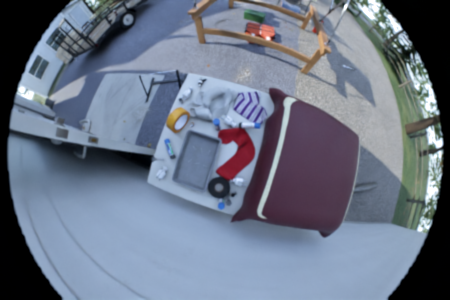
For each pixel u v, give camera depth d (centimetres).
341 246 48.0
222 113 59.5
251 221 76.1
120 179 63.8
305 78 140.8
